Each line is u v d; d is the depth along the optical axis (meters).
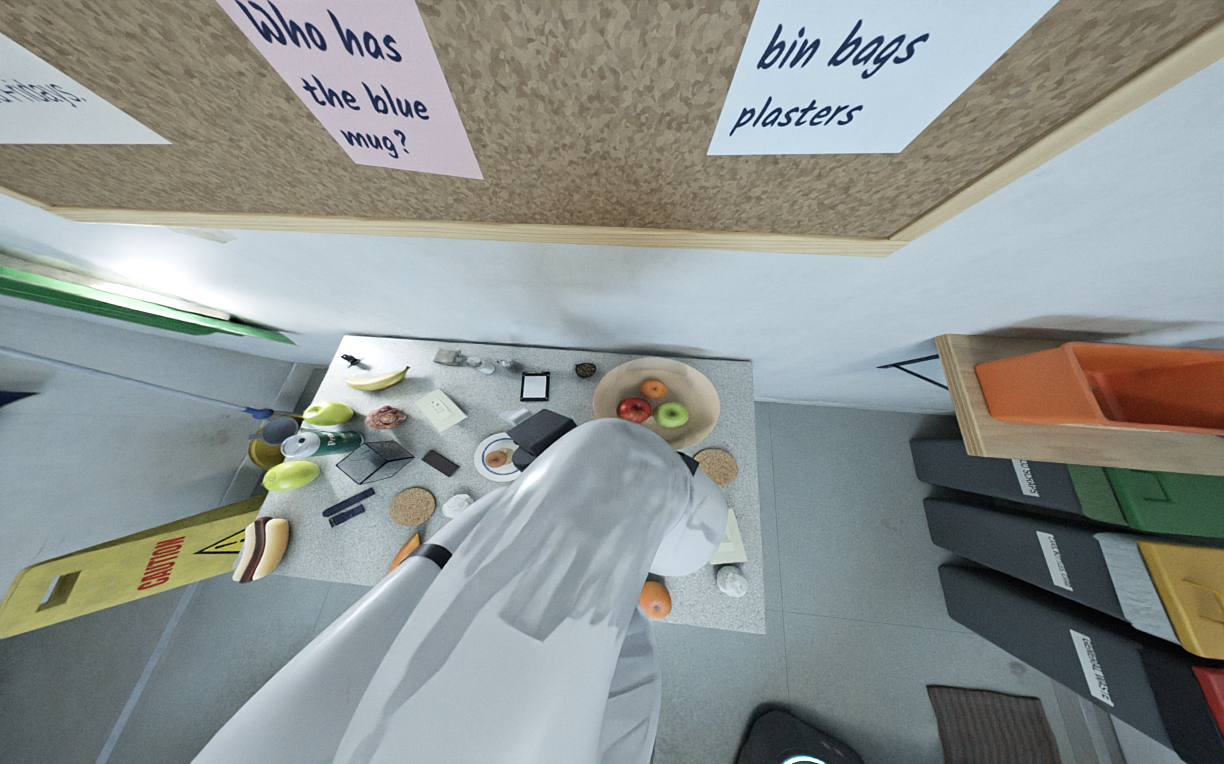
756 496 0.536
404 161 0.191
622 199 0.209
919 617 1.034
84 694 1.038
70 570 0.691
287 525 0.531
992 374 0.374
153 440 0.971
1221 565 0.645
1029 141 0.149
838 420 1.282
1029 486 0.869
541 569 0.077
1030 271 0.265
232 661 1.057
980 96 0.132
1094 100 0.130
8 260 0.372
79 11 0.128
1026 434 0.365
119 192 0.246
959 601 1.004
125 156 0.207
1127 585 0.687
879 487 1.184
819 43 0.118
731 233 0.233
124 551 0.760
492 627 0.069
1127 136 0.150
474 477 0.564
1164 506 0.688
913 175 0.173
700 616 0.476
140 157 0.207
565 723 0.059
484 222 0.246
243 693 1.024
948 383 0.408
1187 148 0.154
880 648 1.008
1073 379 0.306
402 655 0.074
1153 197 0.183
